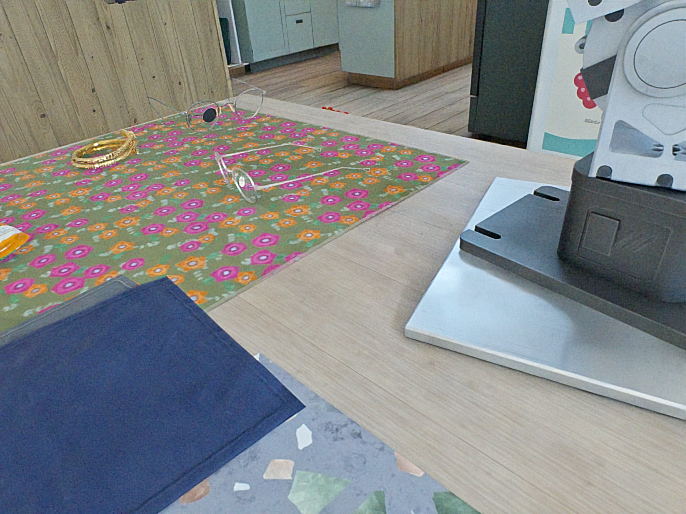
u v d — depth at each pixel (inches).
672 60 9.08
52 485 8.80
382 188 19.21
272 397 10.29
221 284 14.24
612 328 11.02
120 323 12.72
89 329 12.59
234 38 180.24
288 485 8.66
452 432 9.41
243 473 8.92
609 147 10.63
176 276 14.77
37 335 12.53
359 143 23.92
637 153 10.40
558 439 9.12
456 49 165.48
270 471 8.92
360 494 8.42
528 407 9.79
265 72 187.55
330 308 12.97
